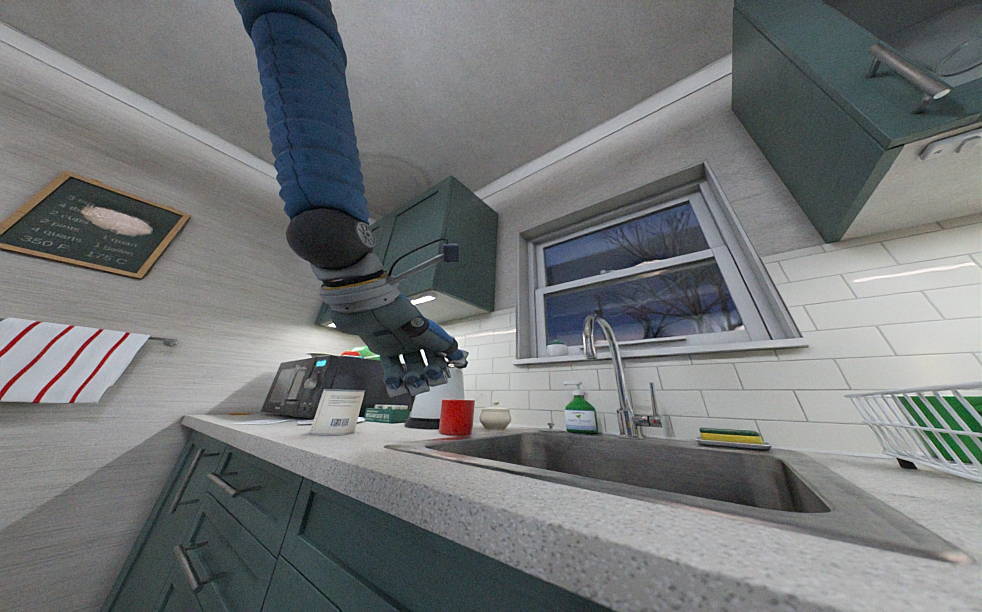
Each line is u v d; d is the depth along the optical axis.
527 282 1.193
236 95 1.091
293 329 1.334
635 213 1.071
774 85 0.602
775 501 0.423
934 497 0.254
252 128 1.225
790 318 0.603
